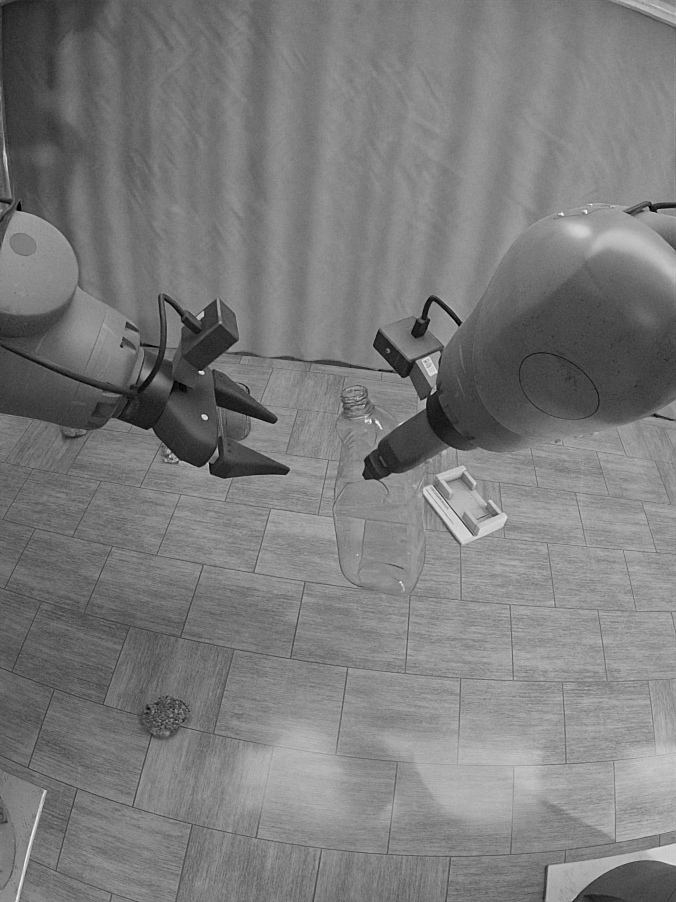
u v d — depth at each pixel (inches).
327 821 22.20
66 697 25.54
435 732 26.07
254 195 39.54
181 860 19.81
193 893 18.52
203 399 17.58
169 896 18.18
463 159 35.15
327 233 41.37
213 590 31.92
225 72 32.20
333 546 34.98
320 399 45.83
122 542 33.87
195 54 31.24
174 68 31.99
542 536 36.38
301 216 40.47
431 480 39.78
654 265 8.18
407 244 41.05
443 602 32.27
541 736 25.68
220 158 37.34
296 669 28.56
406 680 28.37
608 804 22.13
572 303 9.07
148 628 29.55
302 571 33.43
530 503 38.62
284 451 41.05
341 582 33.01
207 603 31.22
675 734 24.83
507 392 11.96
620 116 30.05
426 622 31.20
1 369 12.38
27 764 22.05
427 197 38.12
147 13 28.38
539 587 33.23
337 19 28.68
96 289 47.23
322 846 21.16
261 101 33.81
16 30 28.13
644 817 21.12
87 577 31.59
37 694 25.30
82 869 18.32
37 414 14.43
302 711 26.72
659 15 21.72
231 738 25.22
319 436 42.49
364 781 23.93
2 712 23.96
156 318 48.37
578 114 30.68
